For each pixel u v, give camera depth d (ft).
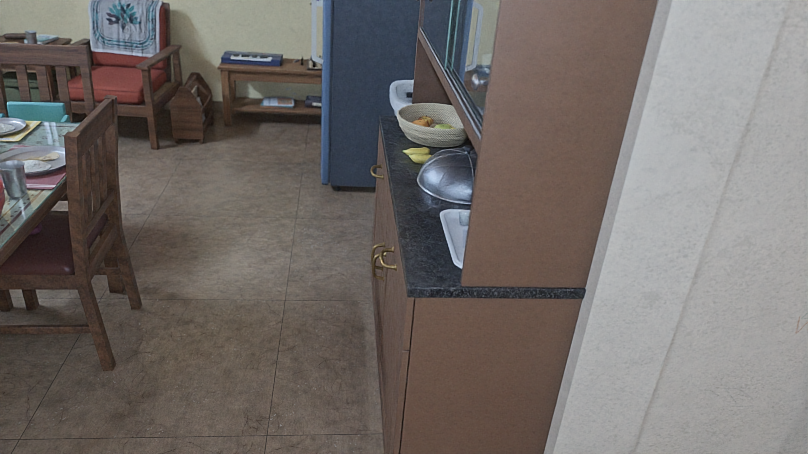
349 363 8.218
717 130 4.281
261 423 7.202
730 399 5.797
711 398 5.768
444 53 6.757
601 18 4.008
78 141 6.403
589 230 4.769
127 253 8.517
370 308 9.324
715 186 4.493
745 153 4.573
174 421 7.131
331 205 12.209
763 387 5.760
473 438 5.736
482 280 4.901
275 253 10.490
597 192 4.617
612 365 5.236
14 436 6.779
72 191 6.599
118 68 14.667
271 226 11.293
